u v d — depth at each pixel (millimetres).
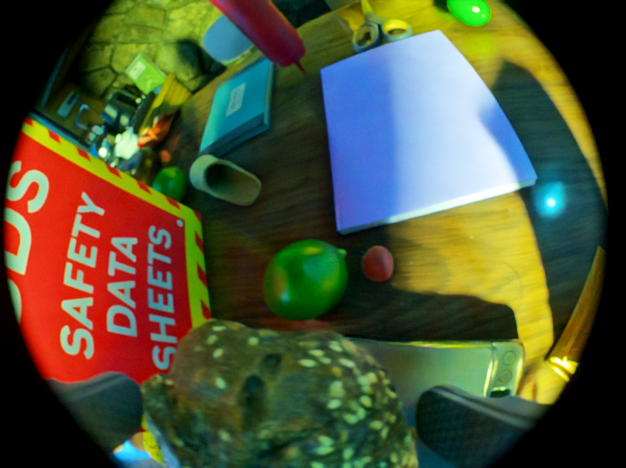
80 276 158
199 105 513
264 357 75
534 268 136
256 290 256
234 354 74
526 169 149
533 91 164
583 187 122
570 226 125
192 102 549
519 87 174
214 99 449
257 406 62
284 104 341
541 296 127
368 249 197
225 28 811
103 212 206
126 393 63
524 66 173
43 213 140
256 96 366
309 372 68
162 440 61
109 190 222
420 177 197
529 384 109
